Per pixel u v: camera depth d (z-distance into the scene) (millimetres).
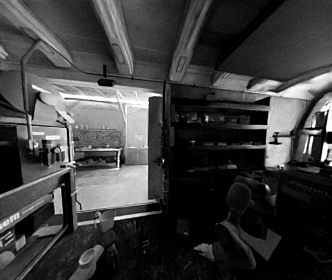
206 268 547
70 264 558
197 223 824
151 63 792
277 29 423
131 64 748
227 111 1000
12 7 431
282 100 1220
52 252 613
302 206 786
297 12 364
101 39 606
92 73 756
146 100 3418
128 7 458
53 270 532
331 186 662
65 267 545
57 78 753
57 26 536
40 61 700
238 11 469
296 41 475
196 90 981
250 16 488
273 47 509
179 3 442
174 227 786
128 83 852
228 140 1204
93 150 3000
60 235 689
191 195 874
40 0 440
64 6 460
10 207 431
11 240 469
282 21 393
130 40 611
